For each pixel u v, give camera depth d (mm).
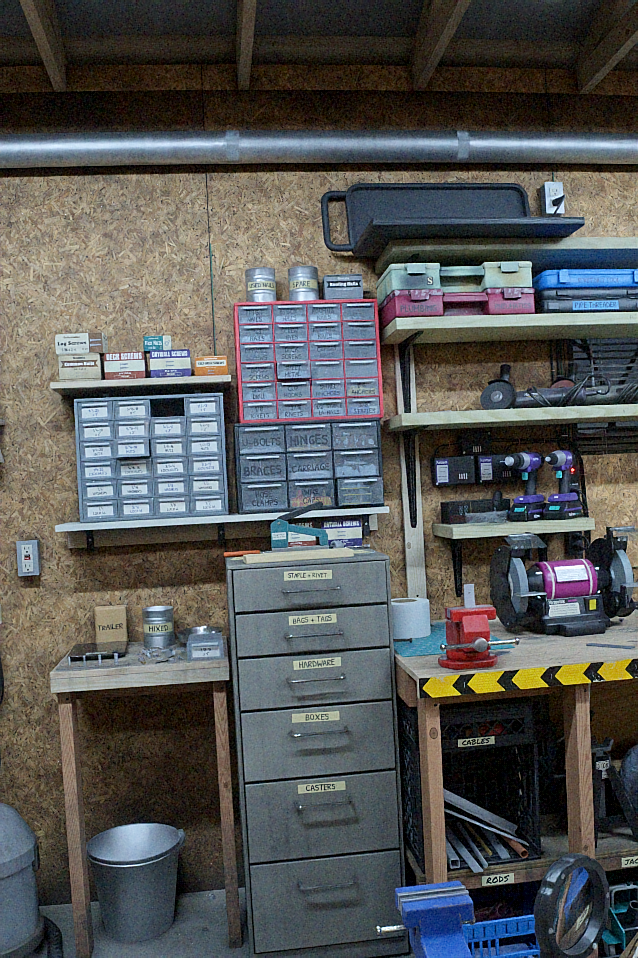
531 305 2698
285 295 2914
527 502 2814
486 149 2885
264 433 2897
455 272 2670
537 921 789
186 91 2879
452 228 2571
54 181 2822
